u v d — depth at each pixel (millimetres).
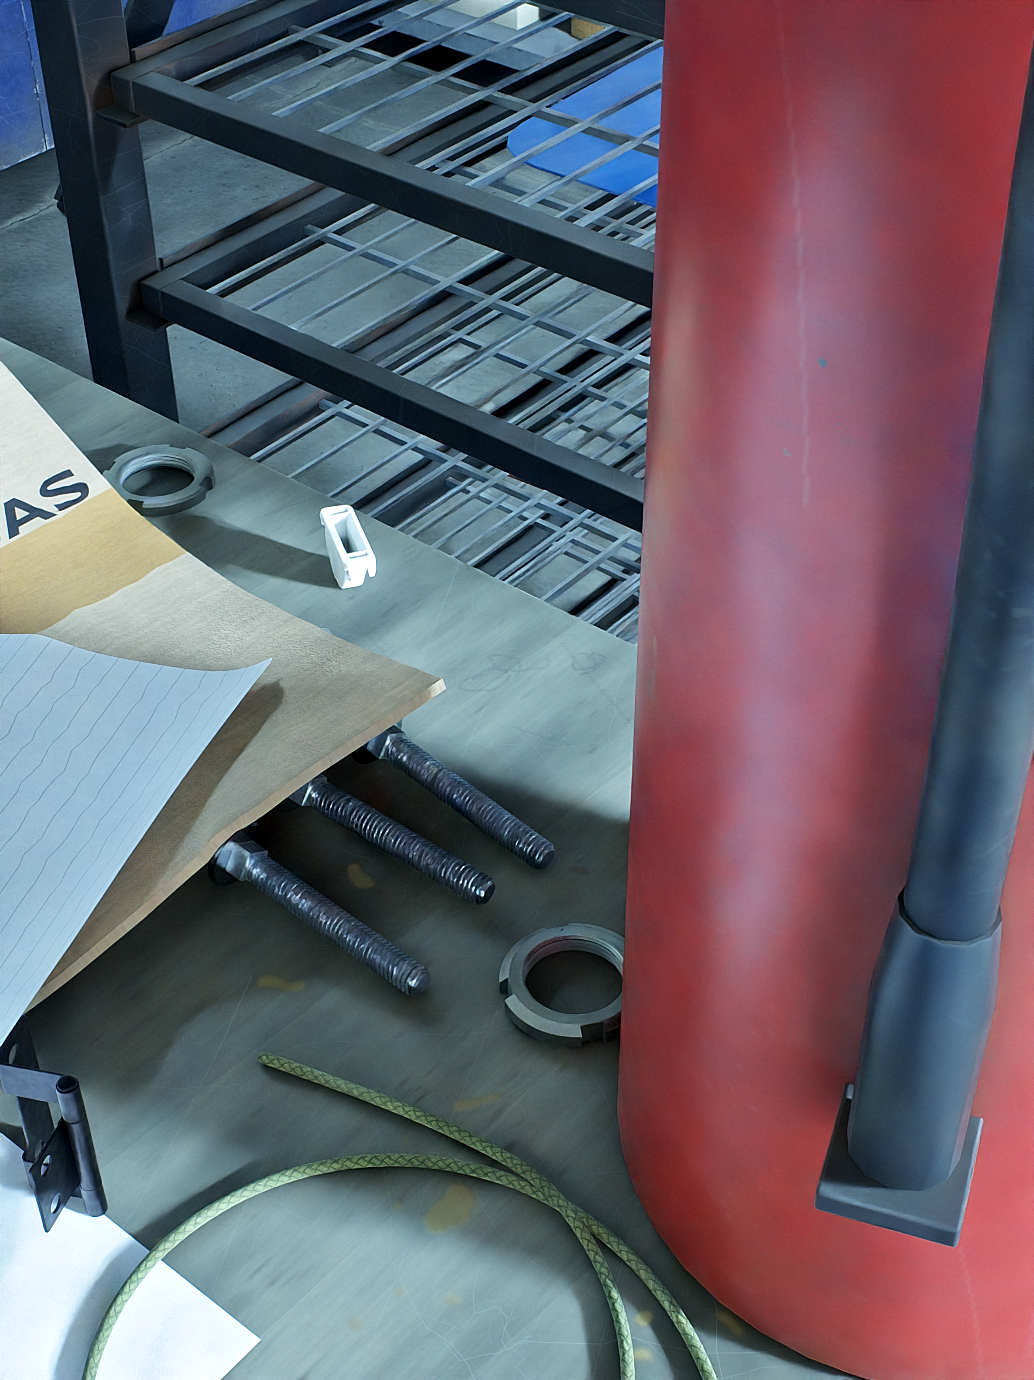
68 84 892
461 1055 538
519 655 672
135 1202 502
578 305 2405
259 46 935
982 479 259
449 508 994
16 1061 484
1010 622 279
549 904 582
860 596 325
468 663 669
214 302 938
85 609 687
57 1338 472
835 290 297
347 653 643
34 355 830
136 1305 478
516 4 959
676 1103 450
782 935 385
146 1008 552
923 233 281
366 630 683
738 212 308
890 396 300
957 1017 340
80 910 555
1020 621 279
